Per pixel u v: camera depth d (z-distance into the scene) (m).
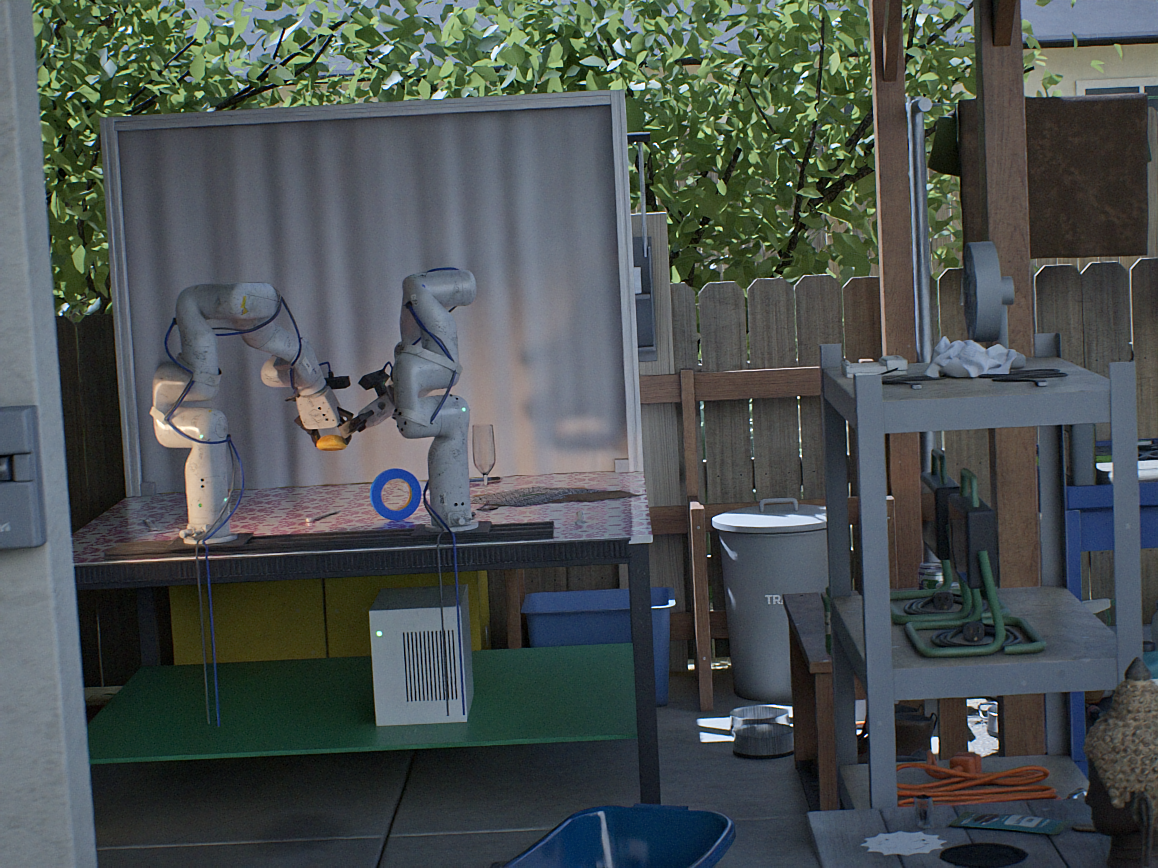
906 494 7.168
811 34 9.066
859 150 9.669
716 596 7.408
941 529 3.854
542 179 6.651
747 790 5.951
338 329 6.697
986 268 3.861
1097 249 6.977
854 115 9.747
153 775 6.414
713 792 5.949
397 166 6.649
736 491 7.371
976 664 3.534
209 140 6.643
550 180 6.650
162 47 9.536
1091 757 3.127
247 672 6.572
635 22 9.533
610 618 6.877
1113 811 3.114
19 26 2.126
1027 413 3.488
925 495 4.049
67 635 2.196
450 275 5.590
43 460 2.140
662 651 6.893
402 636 5.817
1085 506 5.246
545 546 5.492
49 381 2.176
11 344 2.126
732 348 7.323
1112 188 6.950
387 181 6.647
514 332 6.692
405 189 6.658
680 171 10.334
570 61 9.427
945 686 3.534
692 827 5.020
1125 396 3.481
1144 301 7.291
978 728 6.500
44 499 2.135
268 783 6.267
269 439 6.726
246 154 6.643
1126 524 3.502
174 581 5.549
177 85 8.830
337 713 6.006
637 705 5.572
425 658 5.822
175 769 6.469
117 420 7.369
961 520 3.631
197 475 5.553
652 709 5.573
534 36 9.270
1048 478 4.117
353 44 9.457
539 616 6.882
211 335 5.548
